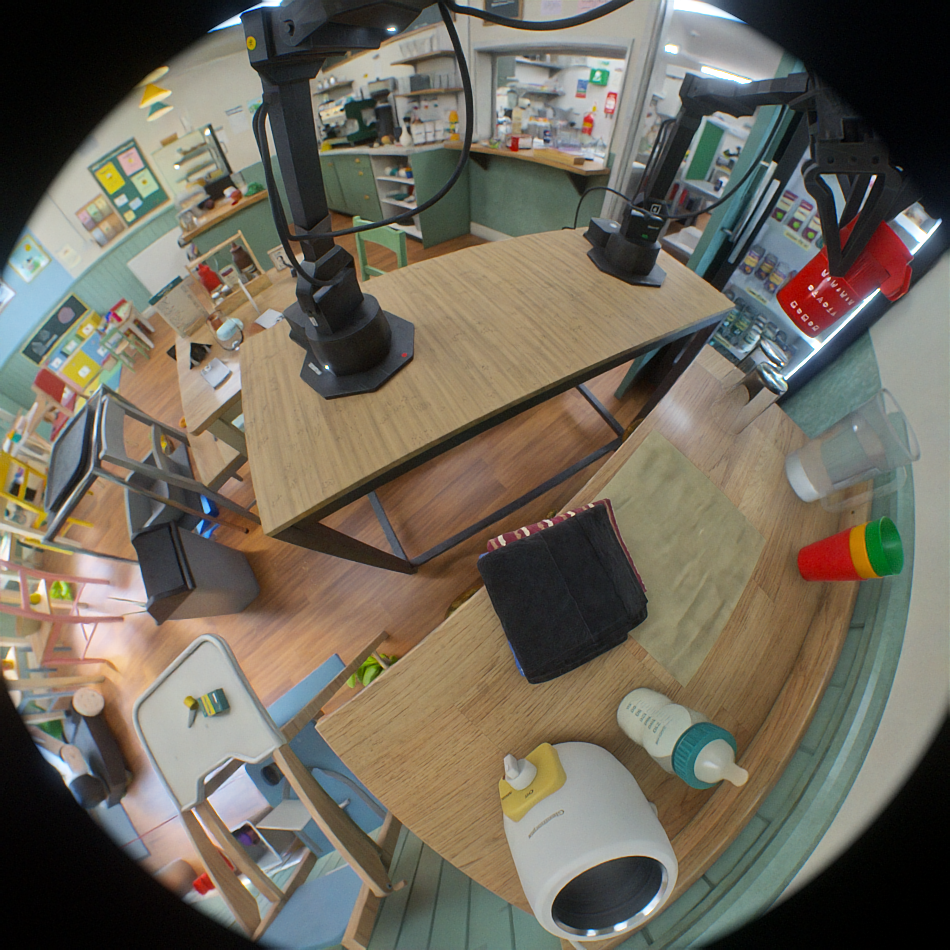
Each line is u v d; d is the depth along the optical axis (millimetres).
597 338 469
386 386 423
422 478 1330
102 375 1854
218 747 303
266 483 360
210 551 915
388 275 556
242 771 738
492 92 1211
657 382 1467
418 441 385
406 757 232
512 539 301
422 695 262
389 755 232
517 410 446
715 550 319
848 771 86
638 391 1546
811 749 143
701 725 153
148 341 1852
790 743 165
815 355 691
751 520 335
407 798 210
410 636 1061
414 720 250
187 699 317
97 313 1620
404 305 505
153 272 1900
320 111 1509
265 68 70
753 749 200
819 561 245
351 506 1275
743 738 216
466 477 1333
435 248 2217
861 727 106
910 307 283
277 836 565
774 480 360
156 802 527
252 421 403
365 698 258
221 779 335
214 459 875
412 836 481
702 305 543
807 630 263
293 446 383
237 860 199
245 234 1269
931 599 110
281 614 1069
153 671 867
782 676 242
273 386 432
